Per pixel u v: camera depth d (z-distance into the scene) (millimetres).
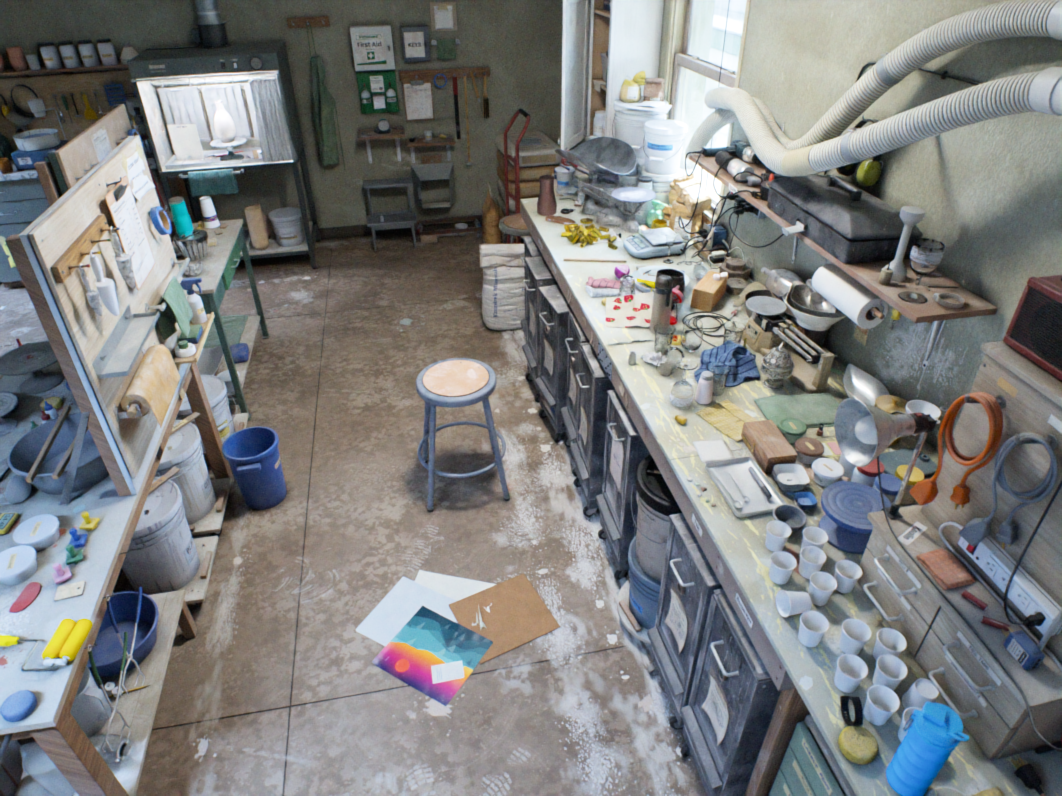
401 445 3631
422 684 2483
